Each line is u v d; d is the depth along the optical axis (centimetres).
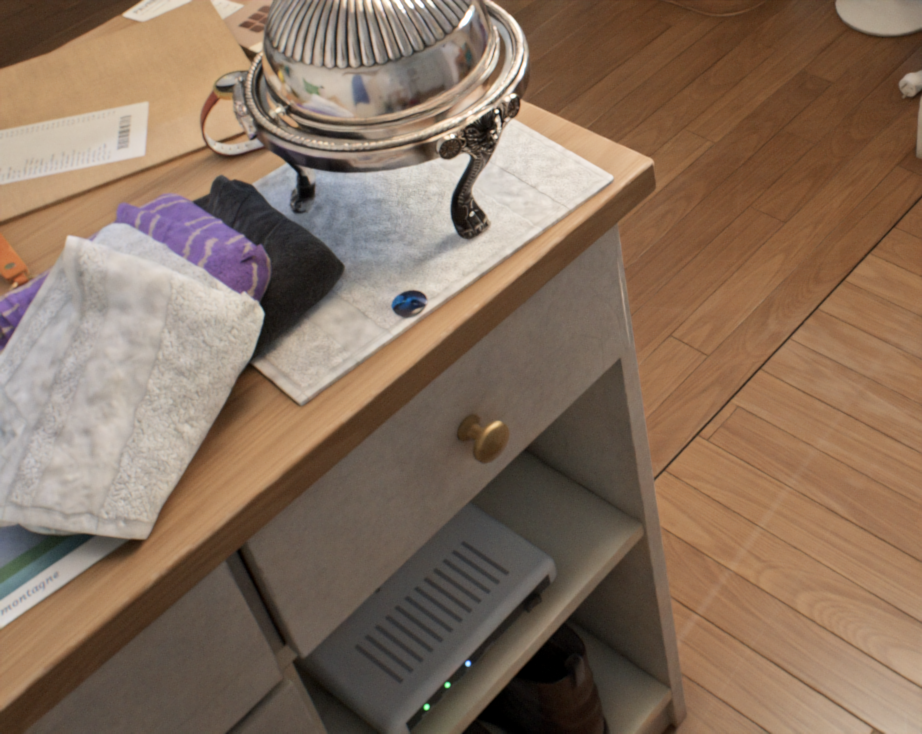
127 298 82.8
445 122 91.2
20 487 79.0
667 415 195.2
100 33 121.9
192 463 84.1
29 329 85.9
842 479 185.2
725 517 181.4
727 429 192.7
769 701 161.2
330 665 118.4
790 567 175.1
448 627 120.6
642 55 264.0
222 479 83.1
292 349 90.6
